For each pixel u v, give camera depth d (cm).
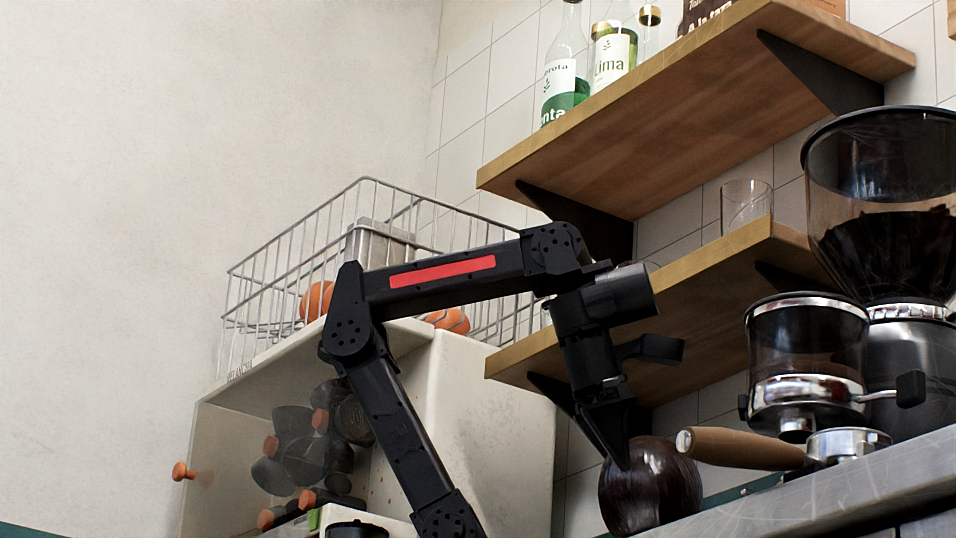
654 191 278.2
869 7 255.3
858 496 138.7
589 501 276.4
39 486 290.8
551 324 252.1
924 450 134.4
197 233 321.0
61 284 303.9
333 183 340.0
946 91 237.4
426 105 357.8
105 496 296.3
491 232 324.1
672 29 294.8
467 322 287.3
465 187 336.7
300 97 342.1
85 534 292.4
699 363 253.3
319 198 337.3
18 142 307.8
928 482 133.3
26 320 298.5
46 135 311.0
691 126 260.5
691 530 153.9
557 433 288.7
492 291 216.7
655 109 257.1
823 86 240.8
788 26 236.7
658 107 256.6
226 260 322.4
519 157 272.5
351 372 213.7
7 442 290.2
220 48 335.9
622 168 272.6
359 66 351.9
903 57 242.4
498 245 215.9
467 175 337.4
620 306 209.5
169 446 305.2
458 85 350.6
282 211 332.0
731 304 235.8
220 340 316.7
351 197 341.2
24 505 288.5
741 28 237.9
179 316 313.9
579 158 270.8
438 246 338.7
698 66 246.5
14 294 298.8
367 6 357.7
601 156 269.8
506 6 345.5
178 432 306.9
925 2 245.8
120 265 310.9
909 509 138.0
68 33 319.6
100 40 322.6
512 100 331.5
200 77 331.5
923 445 134.7
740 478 249.1
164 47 329.4
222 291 320.0
